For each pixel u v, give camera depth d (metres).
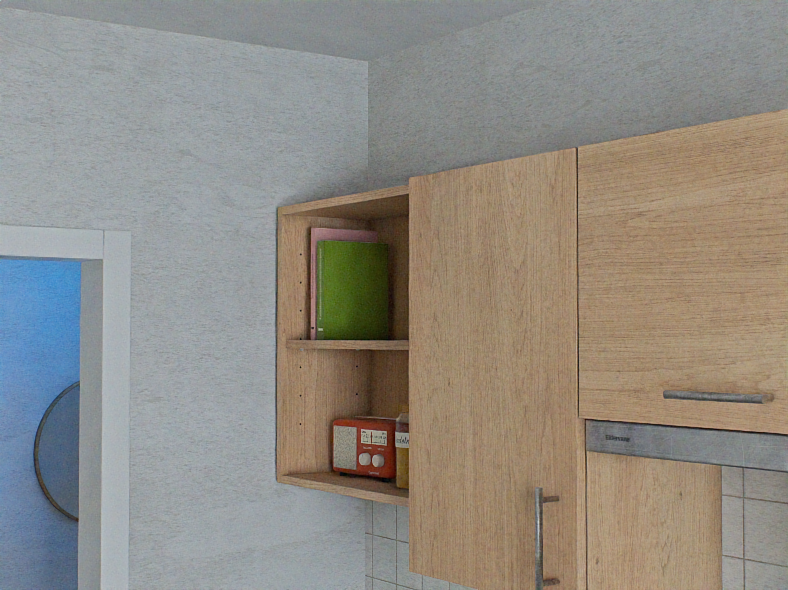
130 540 2.661
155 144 2.720
